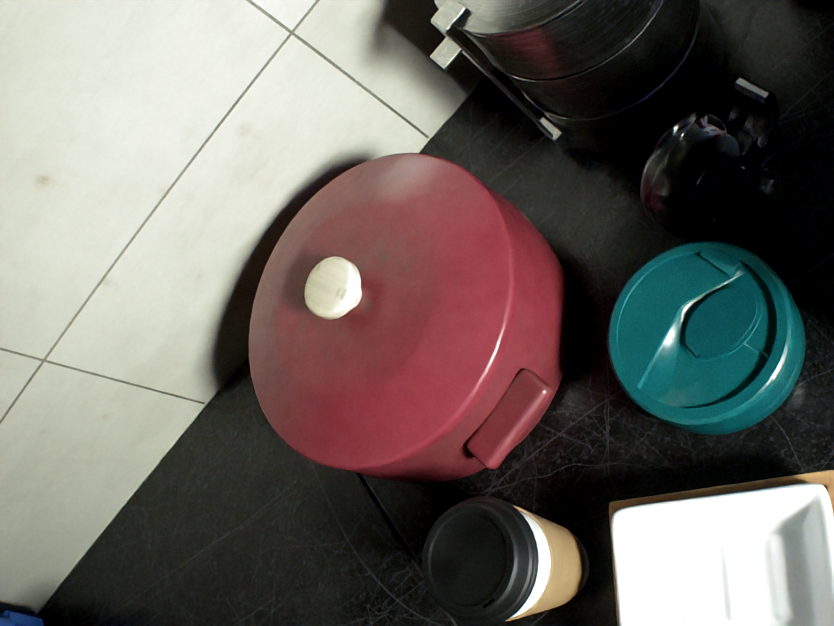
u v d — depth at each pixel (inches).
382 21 22.31
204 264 24.77
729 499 16.23
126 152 20.95
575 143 22.86
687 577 17.20
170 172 22.05
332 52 22.17
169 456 29.21
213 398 28.66
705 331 16.91
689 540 17.48
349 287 19.21
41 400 24.85
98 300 23.56
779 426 17.87
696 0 19.02
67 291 22.79
